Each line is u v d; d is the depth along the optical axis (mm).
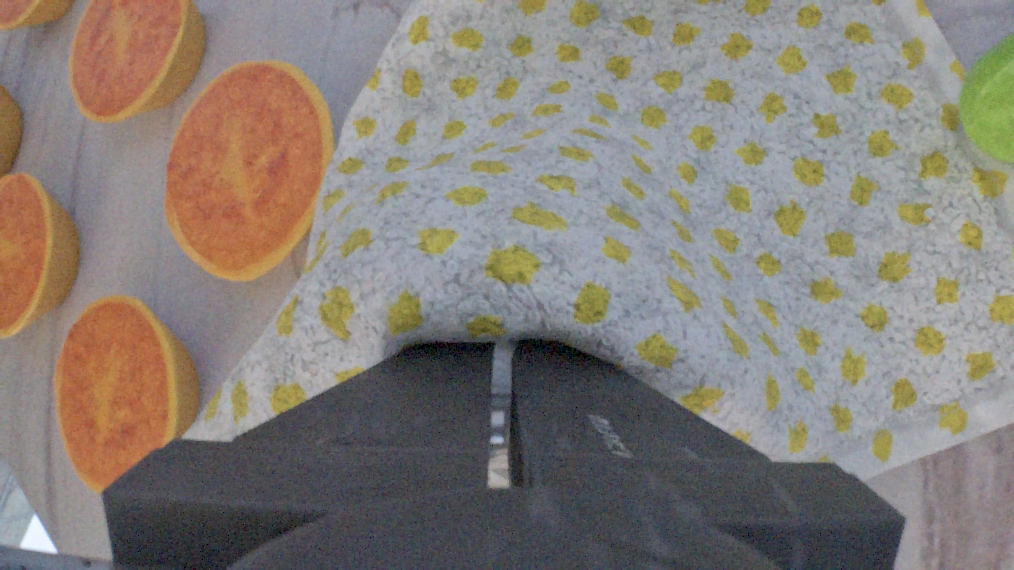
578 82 168
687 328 107
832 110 149
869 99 147
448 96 169
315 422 79
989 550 133
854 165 146
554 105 159
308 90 187
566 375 104
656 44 163
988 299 135
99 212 258
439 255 100
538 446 75
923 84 143
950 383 136
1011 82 113
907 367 140
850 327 143
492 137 159
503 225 106
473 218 107
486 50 163
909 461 136
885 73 147
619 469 56
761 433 118
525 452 73
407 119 171
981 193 137
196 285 230
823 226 146
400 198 114
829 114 149
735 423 114
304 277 116
